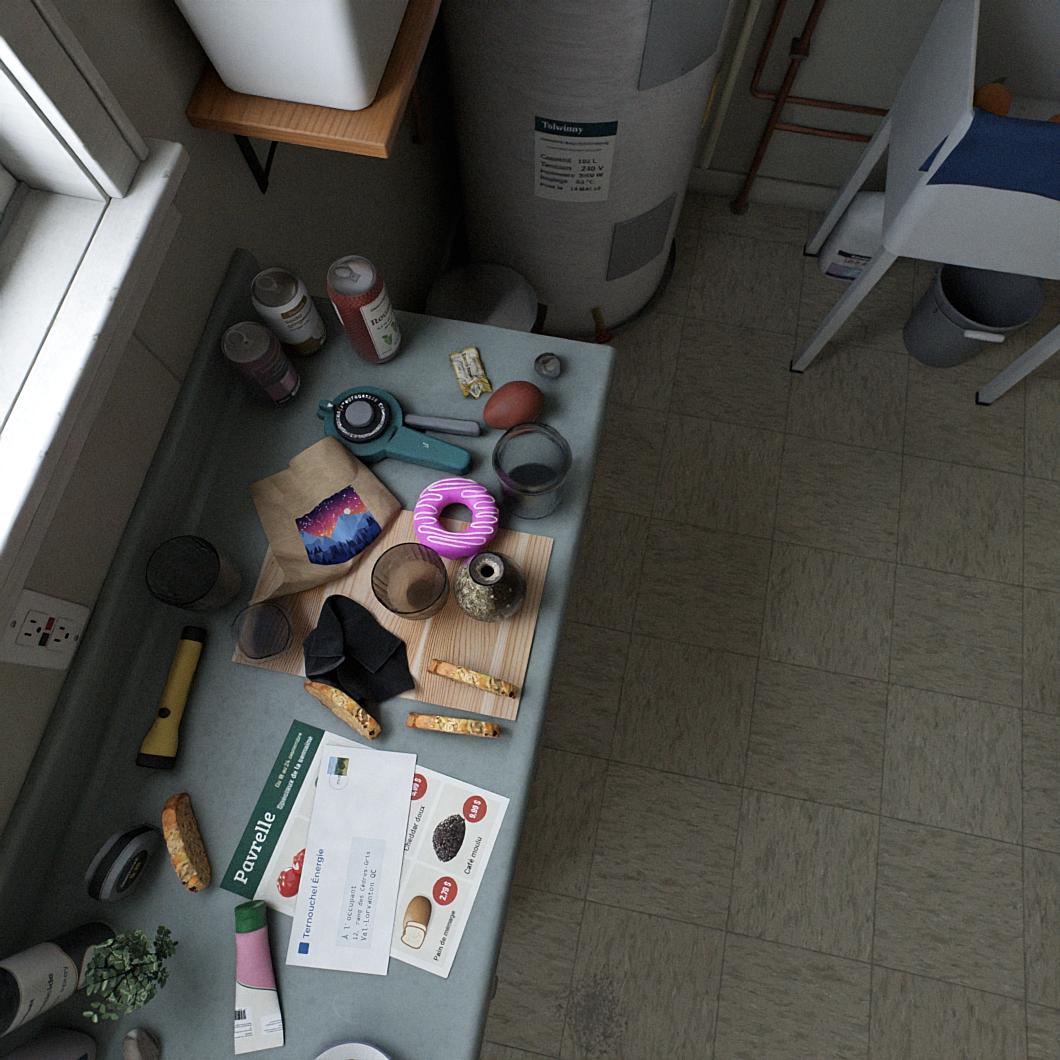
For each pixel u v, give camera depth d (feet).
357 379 3.158
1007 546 5.987
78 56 1.958
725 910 5.175
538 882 5.229
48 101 1.911
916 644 5.745
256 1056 2.403
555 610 2.851
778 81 5.824
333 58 2.299
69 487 2.333
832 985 5.036
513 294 5.260
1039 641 5.753
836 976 5.053
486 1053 4.912
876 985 5.038
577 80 3.980
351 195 4.136
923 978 5.052
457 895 2.545
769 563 5.944
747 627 5.787
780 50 5.581
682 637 5.763
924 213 4.407
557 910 5.174
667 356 6.519
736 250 6.860
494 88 4.233
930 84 4.446
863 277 5.157
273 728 2.717
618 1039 4.938
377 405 2.972
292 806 2.633
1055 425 6.315
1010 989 5.037
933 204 4.322
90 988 2.132
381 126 2.501
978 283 6.252
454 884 2.556
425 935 2.506
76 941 2.326
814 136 6.240
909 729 5.550
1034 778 5.445
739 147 6.496
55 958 2.201
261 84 2.470
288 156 3.321
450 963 2.480
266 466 3.036
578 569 5.929
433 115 5.346
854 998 5.014
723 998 5.011
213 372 2.941
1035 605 5.839
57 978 2.174
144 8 2.256
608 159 4.532
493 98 4.308
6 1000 1.975
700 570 5.927
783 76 5.776
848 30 5.348
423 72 4.934
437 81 5.277
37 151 2.085
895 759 5.484
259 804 2.635
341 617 2.813
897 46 5.393
